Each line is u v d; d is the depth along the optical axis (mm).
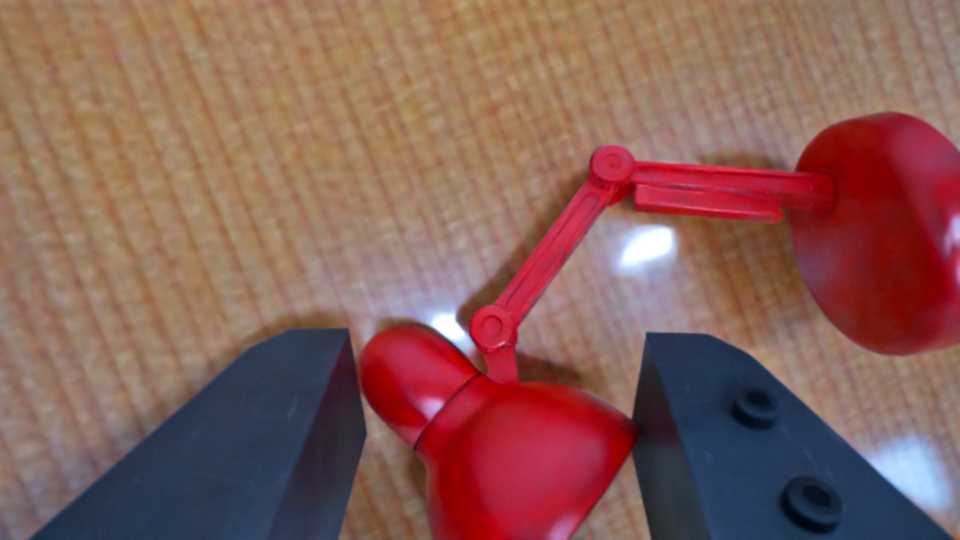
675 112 123
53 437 107
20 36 106
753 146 126
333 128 114
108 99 108
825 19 128
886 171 91
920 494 131
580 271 120
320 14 113
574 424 88
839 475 71
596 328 121
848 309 109
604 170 108
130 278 109
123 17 109
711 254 124
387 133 115
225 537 65
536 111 119
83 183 108
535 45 119
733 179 108
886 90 130
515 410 90
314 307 113
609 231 121
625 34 122
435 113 116
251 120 112
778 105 126
